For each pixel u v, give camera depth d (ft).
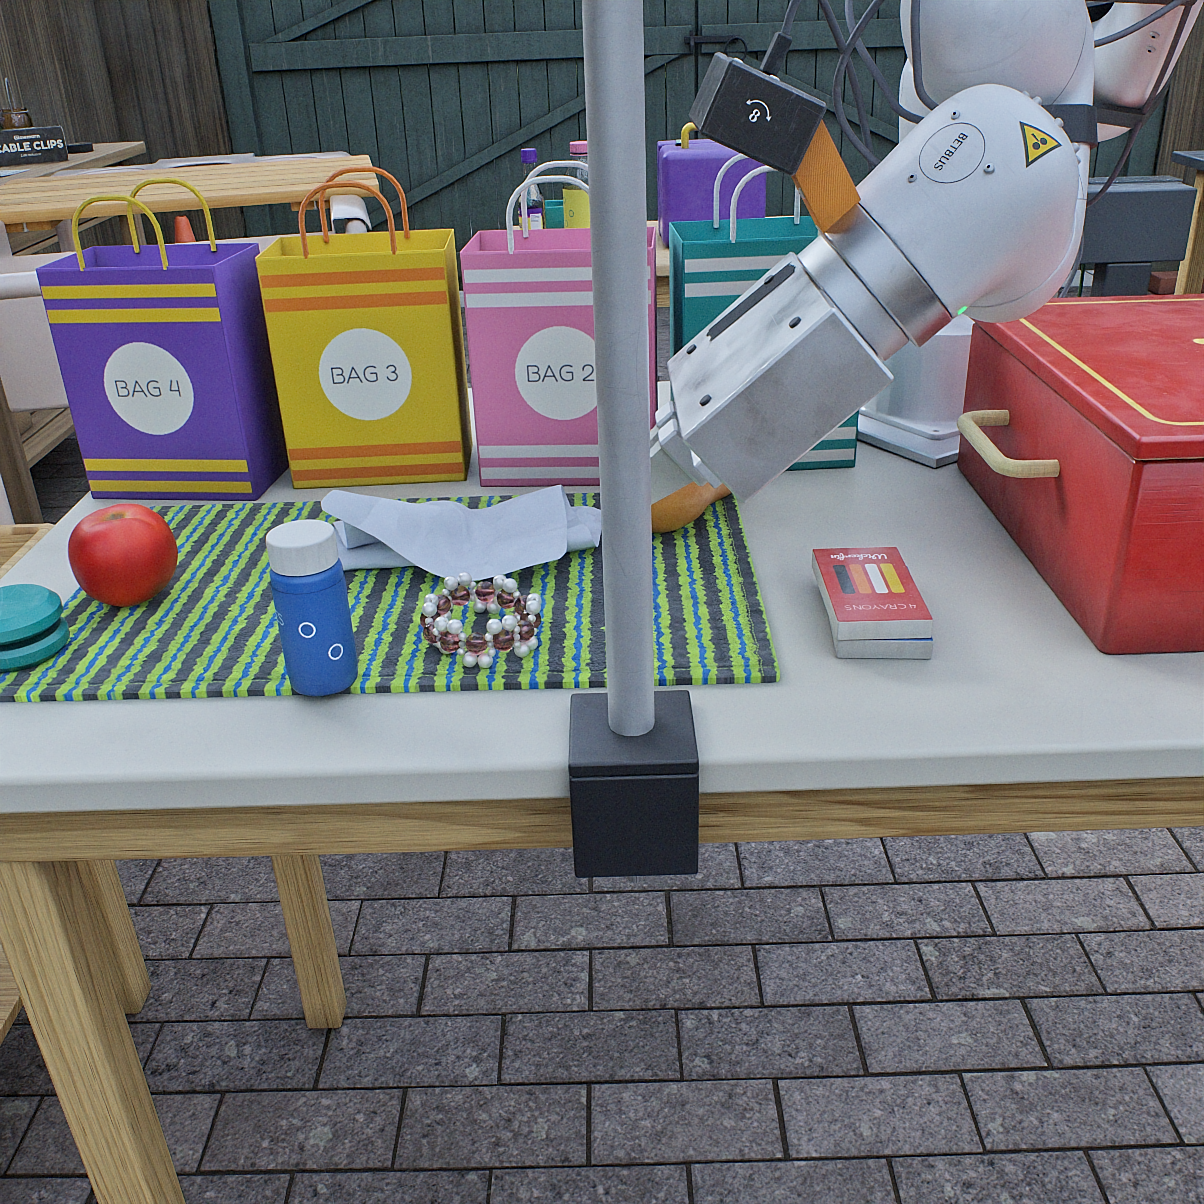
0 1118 4.015
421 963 4.626
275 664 2.048
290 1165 3.825
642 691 1.758
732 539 2.449
